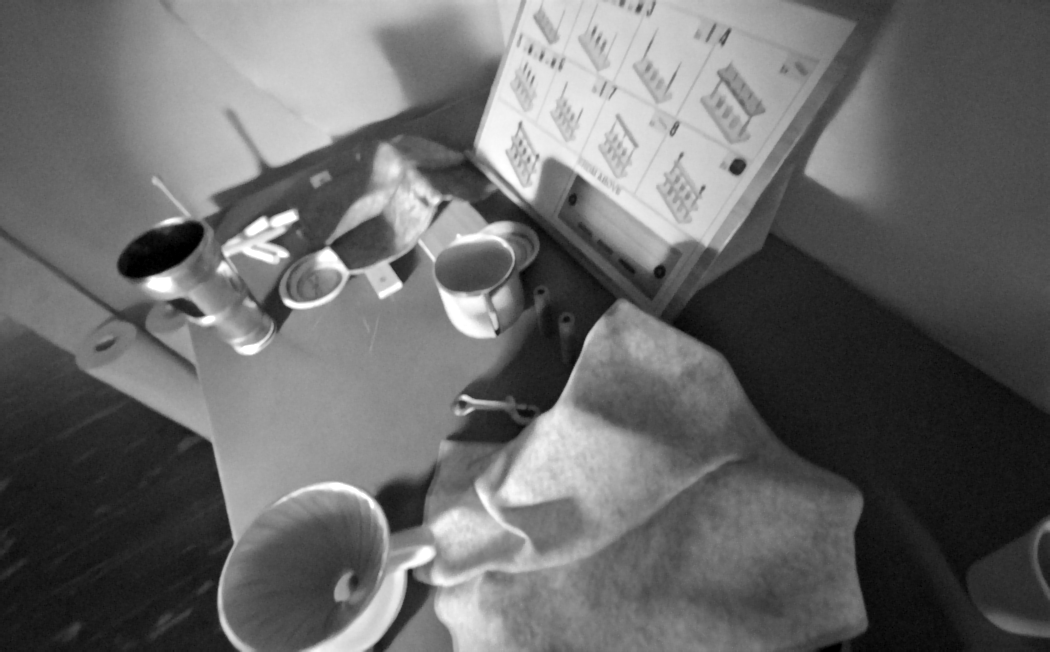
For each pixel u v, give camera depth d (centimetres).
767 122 40.3
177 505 138.2
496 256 52.8
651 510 32.5
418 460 46.3
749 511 30.3
